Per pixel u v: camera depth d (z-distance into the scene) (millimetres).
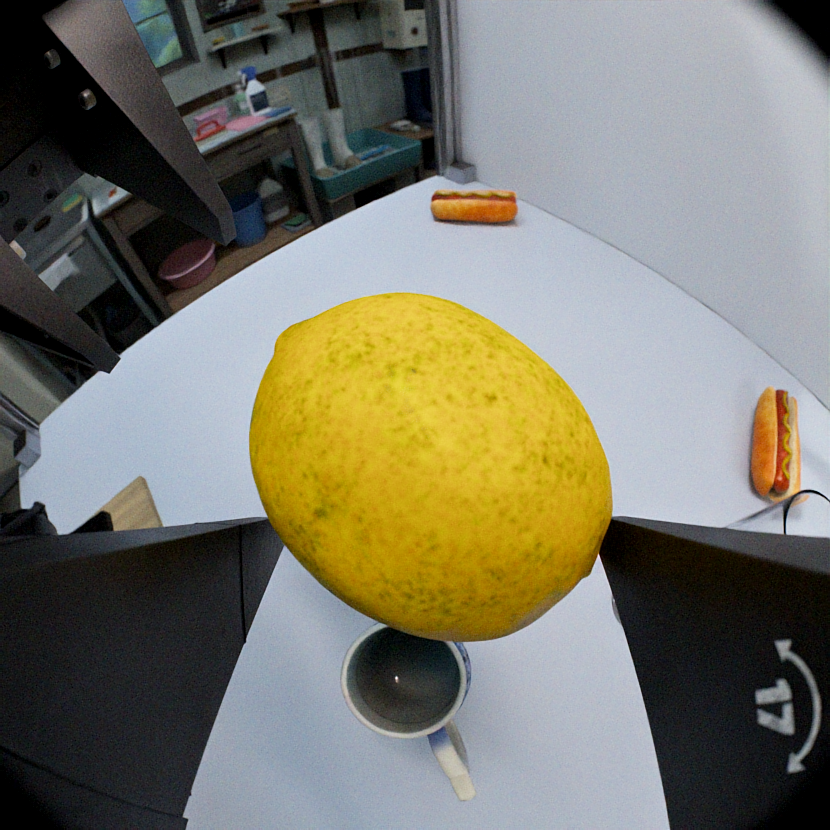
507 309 495
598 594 306
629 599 70
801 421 364
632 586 70
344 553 63
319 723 268
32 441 436
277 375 72
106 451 435
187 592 58
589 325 471
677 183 400
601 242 569
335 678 289
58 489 410
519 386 66
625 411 401
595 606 301
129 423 456
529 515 59
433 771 240
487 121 578
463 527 57
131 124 64
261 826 210
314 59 1555
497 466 59
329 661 297
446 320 71
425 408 60
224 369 486
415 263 563
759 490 315
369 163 1726
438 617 63
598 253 552
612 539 83
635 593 68
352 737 260
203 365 495
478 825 208
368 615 70
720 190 354
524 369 68
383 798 228
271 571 92
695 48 245
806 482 322
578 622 296
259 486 74
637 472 362
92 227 1077
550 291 509
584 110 431
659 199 440
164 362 509
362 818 218
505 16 387
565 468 63
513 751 243
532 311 491
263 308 543
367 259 580
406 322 70
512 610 65
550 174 564
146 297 1772
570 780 221
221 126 1239
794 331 370
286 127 1375
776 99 213
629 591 71
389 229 623
